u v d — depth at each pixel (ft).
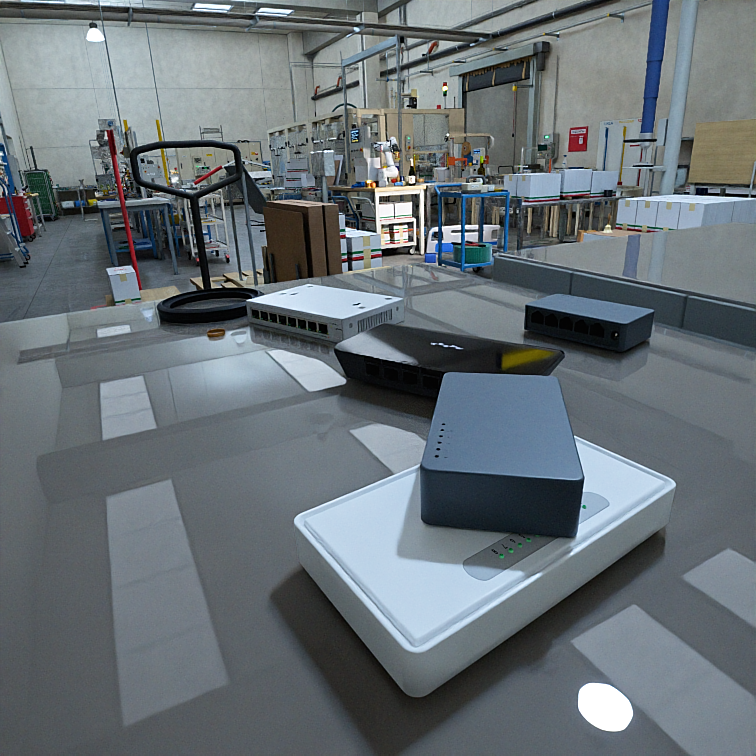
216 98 63.661
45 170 52.113
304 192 33.357
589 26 30.562
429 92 45.821
